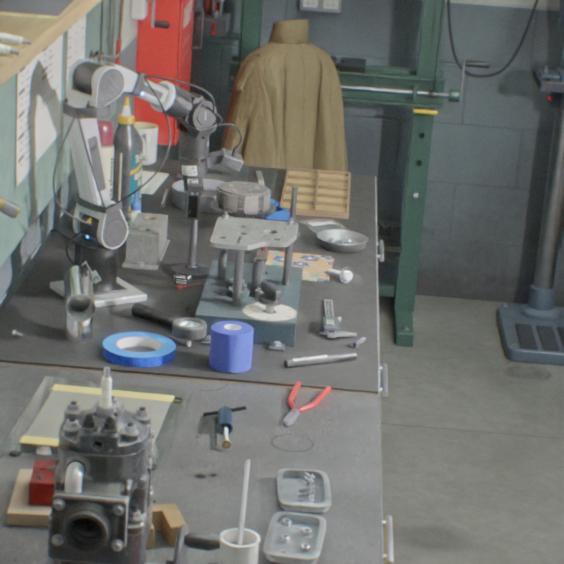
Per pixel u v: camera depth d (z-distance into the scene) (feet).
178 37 15.055
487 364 17.749
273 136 15.833
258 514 7.224
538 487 14.739
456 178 19.457
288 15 18.933
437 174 19.453
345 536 7.078
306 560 6.751
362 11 18.875
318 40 19.009
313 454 7.898
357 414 8.430
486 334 18.709
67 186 11.852
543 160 19.334
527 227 19.608
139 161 11.660
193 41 19.085
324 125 16.233
